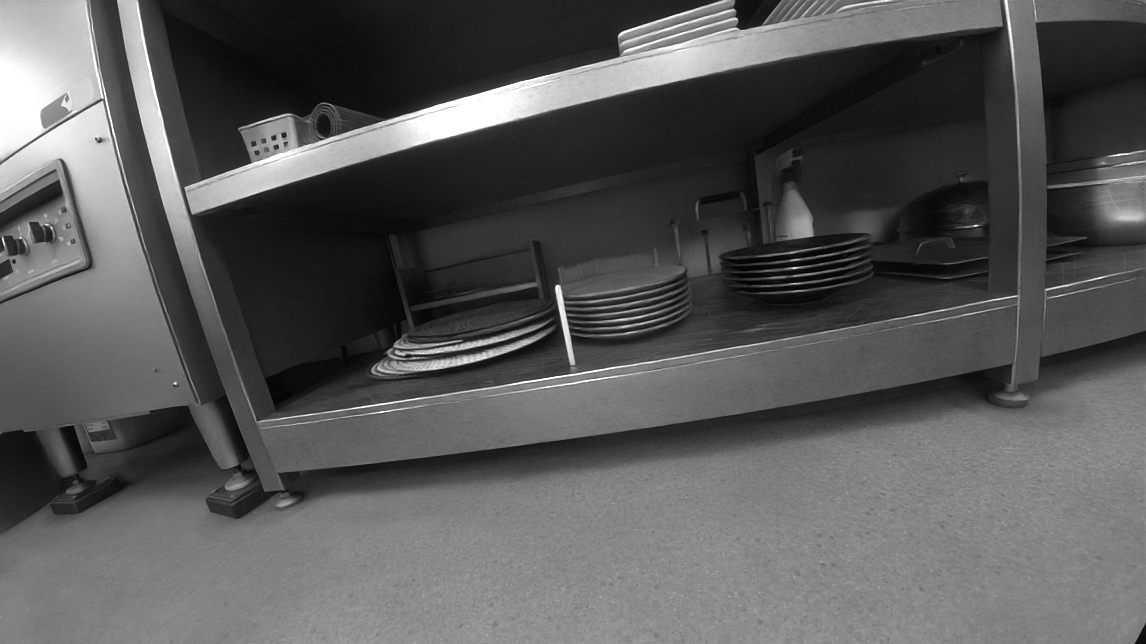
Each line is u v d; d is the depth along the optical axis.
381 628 0.315
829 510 0.345
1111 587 0.190
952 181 0.980
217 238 0.497
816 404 0.539
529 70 0.987
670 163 1.017
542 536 0.396
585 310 0.534
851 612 0.247
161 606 0.369
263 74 0.703
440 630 0.305
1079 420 0.354
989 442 0.370
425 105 1.030
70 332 0.492
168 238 0.486
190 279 0.475
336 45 0.726
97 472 0.834
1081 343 0.383
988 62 0.361
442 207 0.989
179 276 0.495
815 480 0.389
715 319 0.565
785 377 0.427
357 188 0.634
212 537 0.494
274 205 0.611
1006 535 0.264
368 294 0.962
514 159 0.669
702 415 0.446
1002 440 0.367
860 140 0.986
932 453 0.380
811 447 0.445
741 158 0.999
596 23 0.848
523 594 0.328
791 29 0.356
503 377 0.494
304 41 0.689
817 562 0.294
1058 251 0.498
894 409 0.478
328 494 0.565
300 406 0.547
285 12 0.601
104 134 0.422
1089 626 0.177
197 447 0.899
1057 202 0.508
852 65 0.487
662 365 0.438
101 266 0.462
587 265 1.130
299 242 0.746
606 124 0.573
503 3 0.716
